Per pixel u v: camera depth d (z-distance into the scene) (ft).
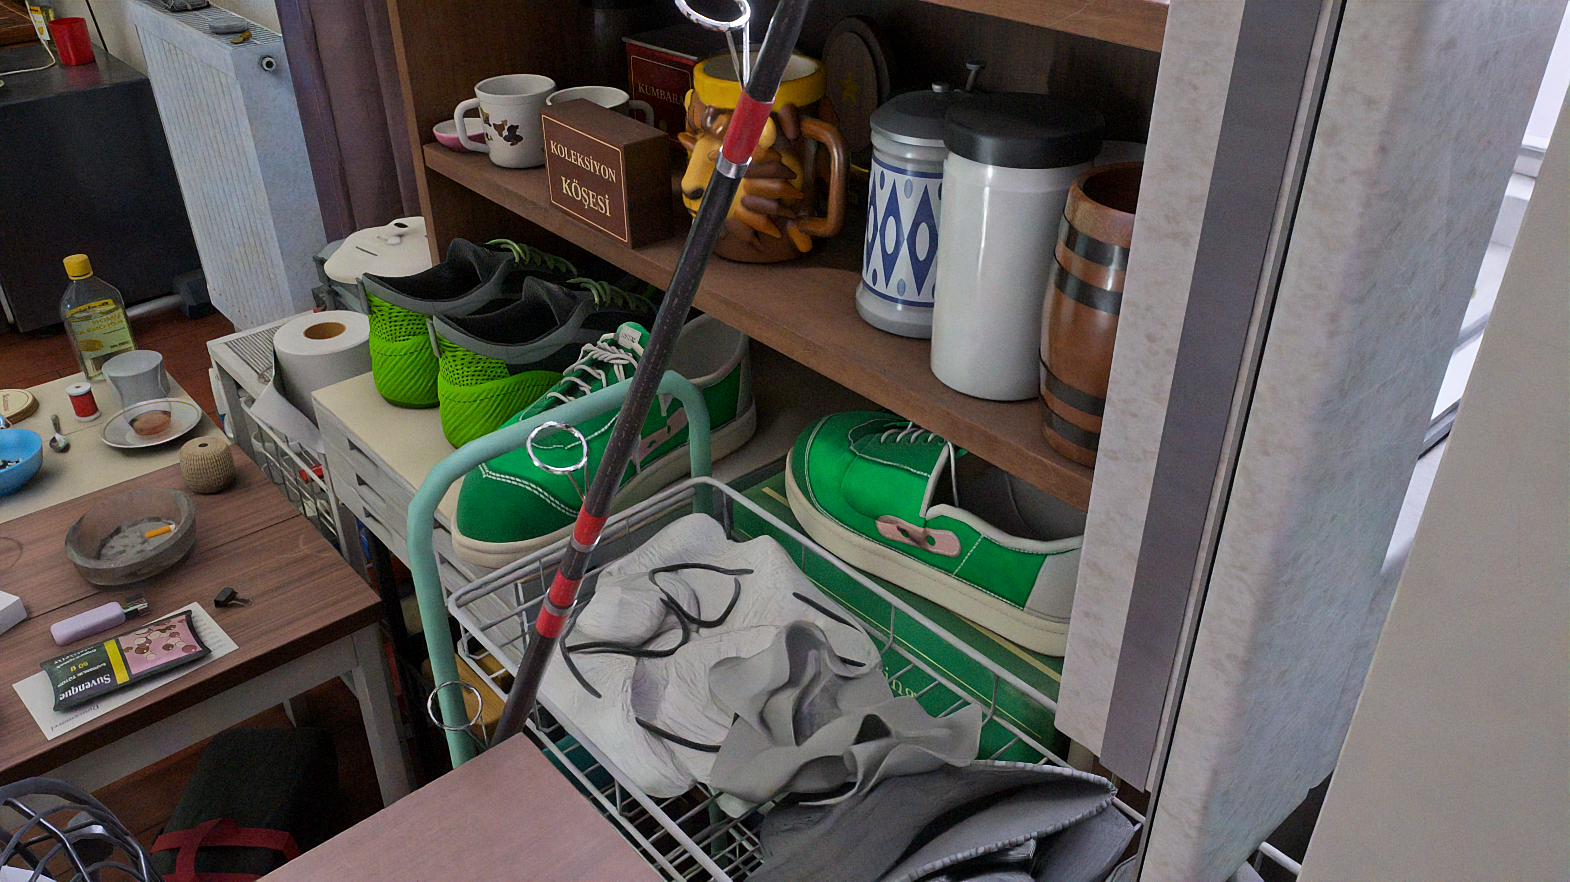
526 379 3.248
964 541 2.639
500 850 1.754
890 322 2.487
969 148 2.048
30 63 8.462
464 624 2.400
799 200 2.762
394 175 5.483
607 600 2.465
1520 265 0.598
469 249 3.532
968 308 2.191
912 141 2.290
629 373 3.000
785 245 2.801
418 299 3.404
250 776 4.543
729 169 1.138
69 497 4.441
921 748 1.999
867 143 3.092
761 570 2.567
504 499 2.818
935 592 2.752
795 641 2.370
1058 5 1.736
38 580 3.930
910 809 1.993
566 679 2.381
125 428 4.811
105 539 4.036
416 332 3.434
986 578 2.643
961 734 2.186
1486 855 0.731
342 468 3.648
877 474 2.773
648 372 1.374
